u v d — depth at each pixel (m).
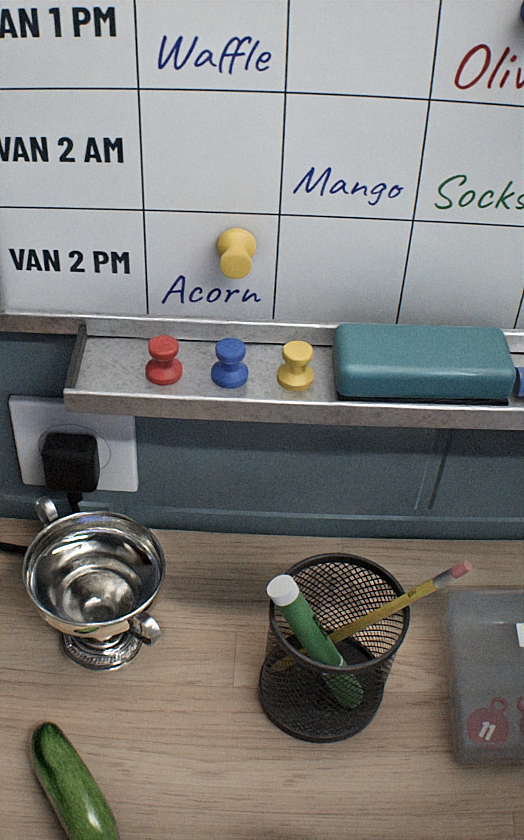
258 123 0.452
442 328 0.495
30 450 0.630
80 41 0.436
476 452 0.595
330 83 0.433
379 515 0.649
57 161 0.480
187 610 0.613
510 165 0.446
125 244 0.508
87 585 0.586
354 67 0.426
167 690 0.564
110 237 0.506
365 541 0.650
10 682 0.572
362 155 0.455
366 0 0.404
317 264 0.500
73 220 0.502
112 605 0.584
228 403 0.485
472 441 0.589
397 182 0.462
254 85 0.439
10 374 0.601
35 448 0.628
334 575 0.628
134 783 0.512
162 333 0.538
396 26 0.410
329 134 0.450
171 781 0.512
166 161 0.472
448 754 0.509
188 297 0.525
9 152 0.480
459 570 0.458
